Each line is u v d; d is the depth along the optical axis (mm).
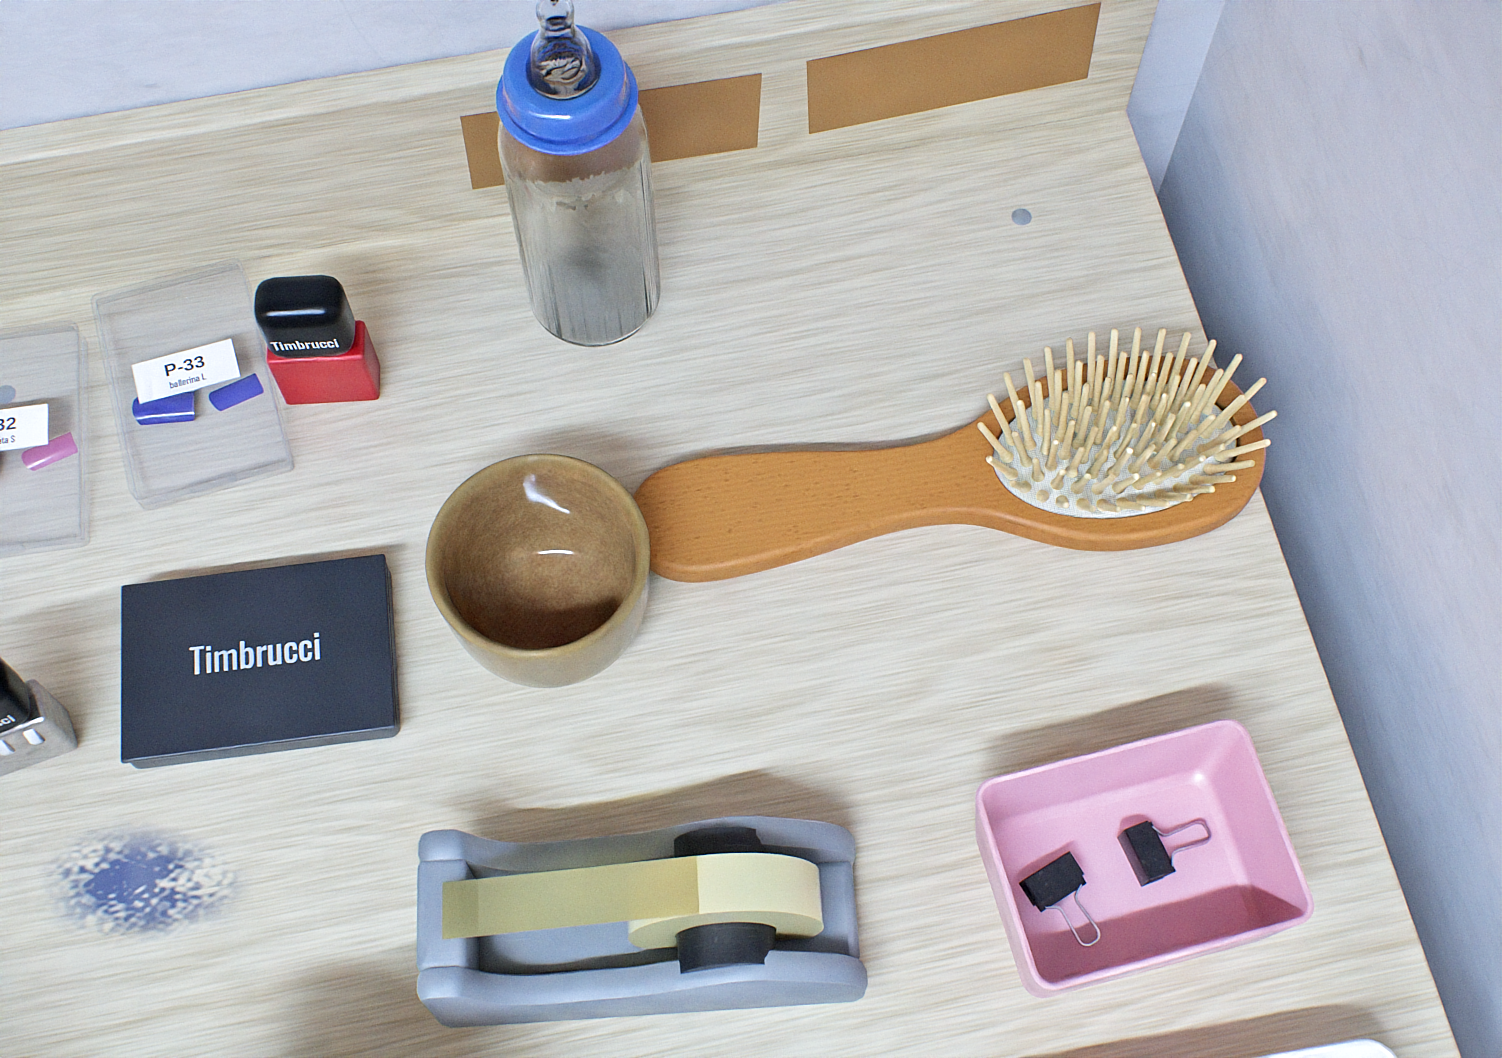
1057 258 784
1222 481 702
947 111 788
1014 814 679
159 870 676
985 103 788
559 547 717
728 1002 639
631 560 690
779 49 728
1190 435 701
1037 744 697
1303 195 746
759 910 601
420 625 716
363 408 755
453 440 749
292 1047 651
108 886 674
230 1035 653
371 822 684
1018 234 789
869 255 785
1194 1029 654
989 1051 651
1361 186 692
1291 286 775
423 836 627
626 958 642
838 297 776
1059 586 723
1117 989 660
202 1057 650
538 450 747
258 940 667
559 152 644
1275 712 702
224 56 694
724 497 719
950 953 665
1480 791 689
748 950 612
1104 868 674
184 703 687
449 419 753
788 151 791
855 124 781
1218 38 803
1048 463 720
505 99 646
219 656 694
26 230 735
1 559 727
